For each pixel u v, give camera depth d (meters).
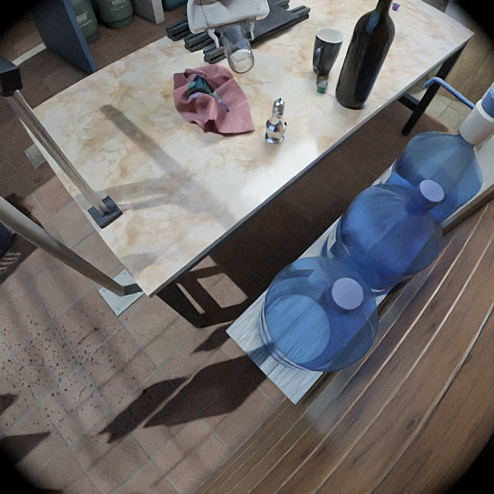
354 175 1.561
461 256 0.675
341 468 0.396
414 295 0.789
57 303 1.255
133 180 0.669
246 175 0.677
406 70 0.867
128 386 1.121
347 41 0.925
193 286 1.297
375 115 0.850
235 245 1.382
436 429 0.297
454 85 1.776
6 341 1.175
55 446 1.010
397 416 0.392
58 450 1.004
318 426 0.610
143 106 0.774
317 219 1.445
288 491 0.462
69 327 1.212
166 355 1.174
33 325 1.210
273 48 0.893
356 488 0.326
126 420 1.067
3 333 1.189
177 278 0.633
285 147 0.714
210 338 1.205
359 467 0.362
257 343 0.916
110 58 2.007
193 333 1.213
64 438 1.026
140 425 1.061
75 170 0.484
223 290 1.290
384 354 0.633
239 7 0.614
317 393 0.824
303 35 0.932
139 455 1.015
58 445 1.012
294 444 0.640
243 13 0.621
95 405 1.085
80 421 1.057
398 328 0.687
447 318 0.499
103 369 1.145
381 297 0.979
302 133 0.734
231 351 1.184
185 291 1.287
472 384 0.304
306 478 0.454
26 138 1.677
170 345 1.191
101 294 1.269
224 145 0.715
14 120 1.751
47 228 1.412
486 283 0.460
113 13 2.058
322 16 0.996
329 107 0.777
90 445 1.021
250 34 0.651
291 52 0.885
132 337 1.202
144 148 0.710
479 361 0.325
